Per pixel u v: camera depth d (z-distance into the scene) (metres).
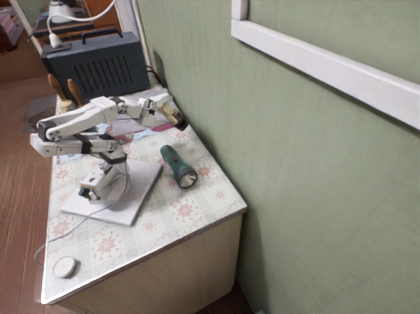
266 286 0.656
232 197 0.530
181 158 0.635
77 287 0.403
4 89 2.733
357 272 0.291
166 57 0.823
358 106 0.214
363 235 0.262
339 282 0.333
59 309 1.021
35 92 2.637
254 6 0.300
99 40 0.834
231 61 0.404
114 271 0.426
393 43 0.172
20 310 1.025
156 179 0.582
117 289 0.507
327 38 0.220
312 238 0.359
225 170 0.641
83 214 0.500
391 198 0.215
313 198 0.323
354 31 0.195
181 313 0.889
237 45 0.369
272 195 0.433
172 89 0.909
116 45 0.793
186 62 0.635
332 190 0.283
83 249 0.454
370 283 0.277
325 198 0.300
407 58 0.167
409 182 0.195
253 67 0.349
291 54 0.251
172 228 0.479
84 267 0.428
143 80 0.915
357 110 0.217
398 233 0.221
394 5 0.163
